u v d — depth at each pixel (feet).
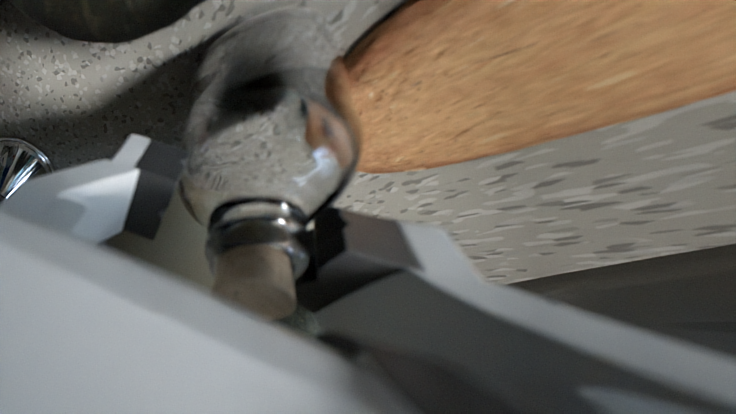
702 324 0.369
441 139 0.246
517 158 0.262
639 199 0.274
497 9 0.196
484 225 0.309
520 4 0.195
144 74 0.330
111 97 0.380
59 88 0.401
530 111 0.226
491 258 0.335
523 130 0.234
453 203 0.298
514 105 0.225
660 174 0.261
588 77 0.213
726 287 0.335
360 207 0.333
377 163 0.273
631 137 0.246
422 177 0.287
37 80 0.402
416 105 0.232
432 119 0.236
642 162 0.256
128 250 0.391
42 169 0.546
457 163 0.272
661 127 0.242
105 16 0.167
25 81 0.411
